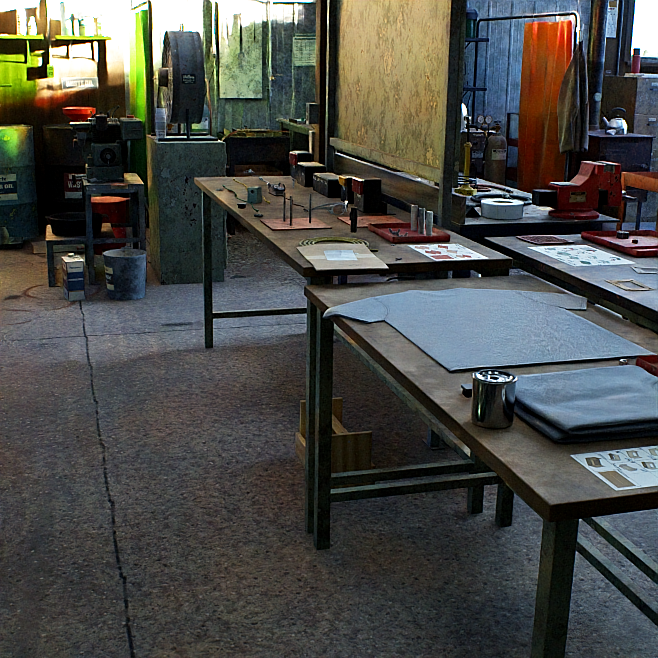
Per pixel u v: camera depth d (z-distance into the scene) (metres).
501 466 1.555
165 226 6.137
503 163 8.172
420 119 3.665
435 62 3.489
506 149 8.174
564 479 1.489
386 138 4.048
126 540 2.935
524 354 2.107
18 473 3.389
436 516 3.124
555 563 1.471
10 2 7.680
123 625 2.492
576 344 2.188
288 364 4.651
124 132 6.142
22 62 7.825
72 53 7.904
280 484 3.342
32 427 3.812
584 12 9.015
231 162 7.824
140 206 6.140
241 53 8.226
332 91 4.720
